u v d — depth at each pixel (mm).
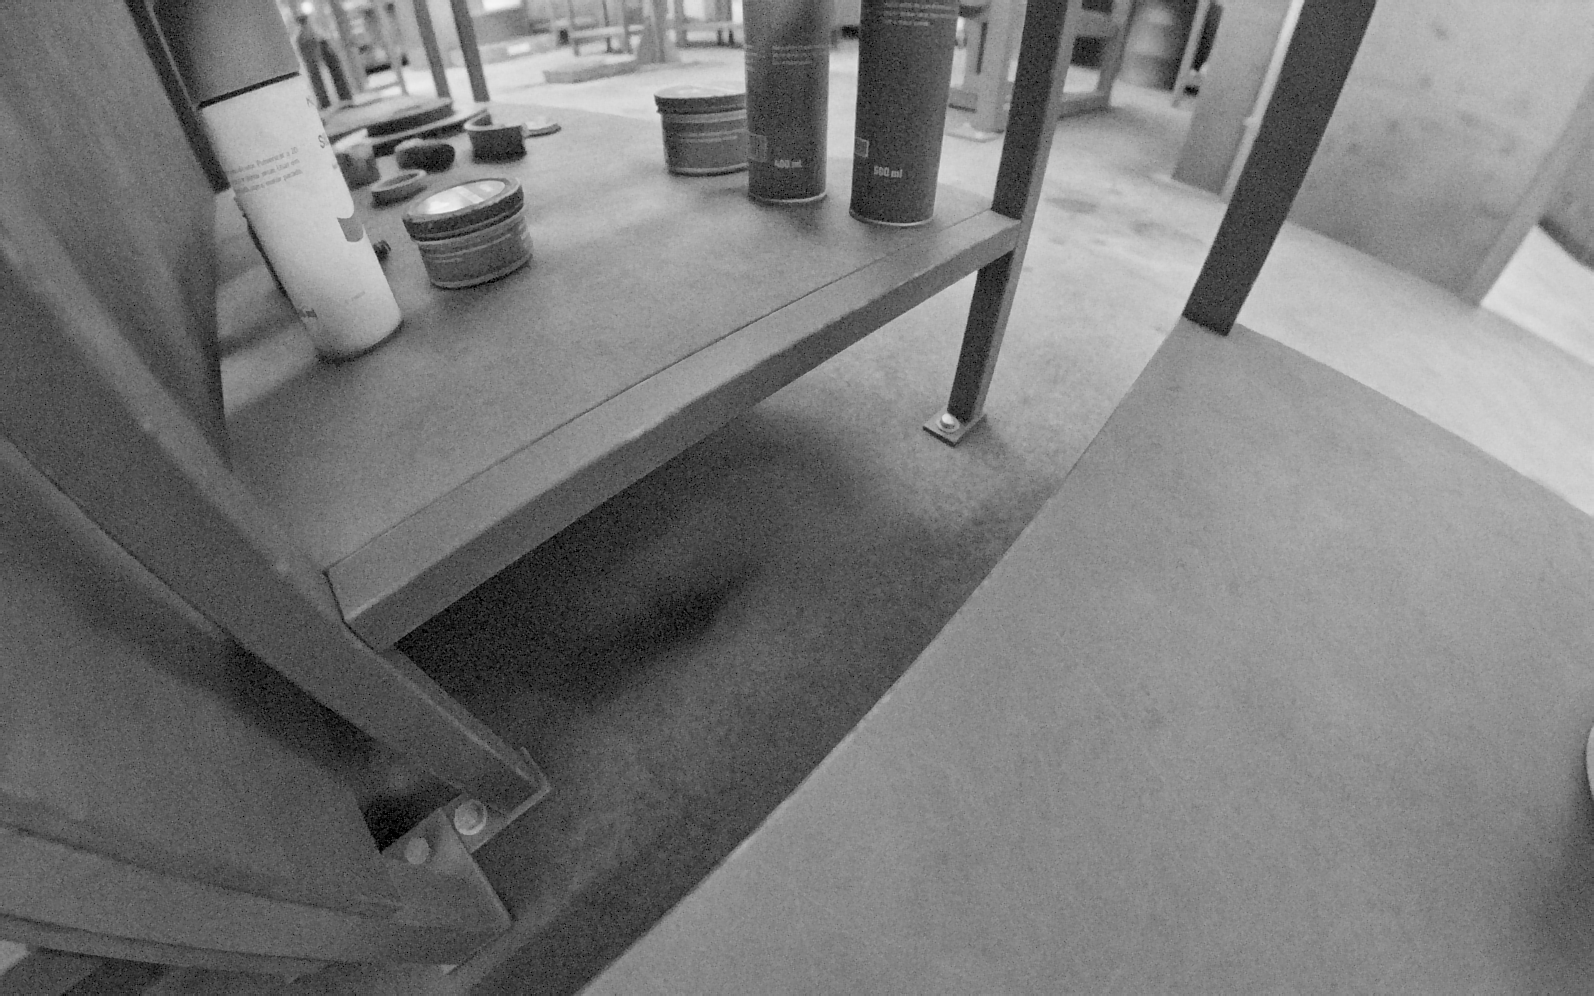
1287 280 860
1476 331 779
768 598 429
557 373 264
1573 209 1393
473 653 395
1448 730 156
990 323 476
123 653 122
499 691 374
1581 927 94
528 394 253
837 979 131
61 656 96
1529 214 700
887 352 657
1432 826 134
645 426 235
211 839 112
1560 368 702
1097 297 767
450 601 201
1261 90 971
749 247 360
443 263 322
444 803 317
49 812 70
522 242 346
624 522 484
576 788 329
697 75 2418
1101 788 164
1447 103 731
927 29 286
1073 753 173
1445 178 803
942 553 454
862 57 316
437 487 212
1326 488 253
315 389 267
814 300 306
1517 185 698
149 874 93
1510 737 148
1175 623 205
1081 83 2620
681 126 447
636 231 388
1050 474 514
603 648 400
